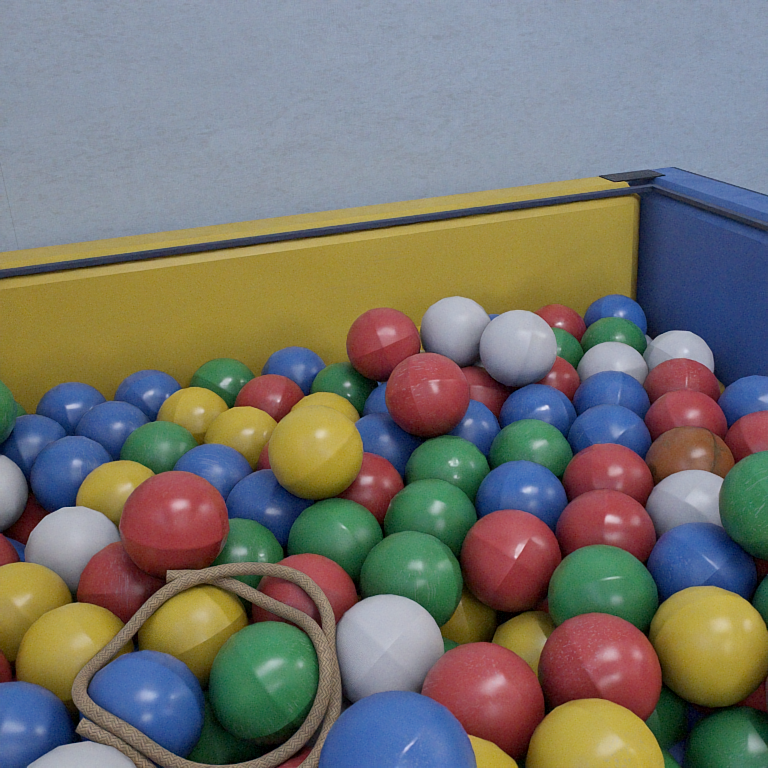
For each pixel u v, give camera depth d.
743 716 0.590
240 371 1.012
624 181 1.180
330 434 0.731
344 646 0.603
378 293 1.111
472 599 0.723
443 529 0.729
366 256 1.091
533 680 0.563
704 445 0.793
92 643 0.611
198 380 1.006
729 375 1.077
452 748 0.434
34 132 1.035
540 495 0.751
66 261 1.004
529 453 0.817
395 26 1.107
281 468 0.735
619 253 1.187
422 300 1.131
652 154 1.263
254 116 1.097
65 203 1.071
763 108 1.288
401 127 1.152
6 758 0.534
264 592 0.656
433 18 1.116
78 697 0.559
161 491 0.647
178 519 0.639
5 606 0.654
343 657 0.602
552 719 0.525
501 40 1.149
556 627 0.663
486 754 0.496
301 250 1.066
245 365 1.031
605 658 0.565
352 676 0.597
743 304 1.031
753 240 0.997
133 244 1.036
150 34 1.034
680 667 0.589
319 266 1.079
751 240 1.000
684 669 0.588
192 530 0.641
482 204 1.129
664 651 0.598
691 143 1.275
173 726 0.560
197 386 1.004
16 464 0.889
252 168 1.117
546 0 1.148
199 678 0.628
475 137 1.183
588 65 1.193
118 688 0.560
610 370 0.939
